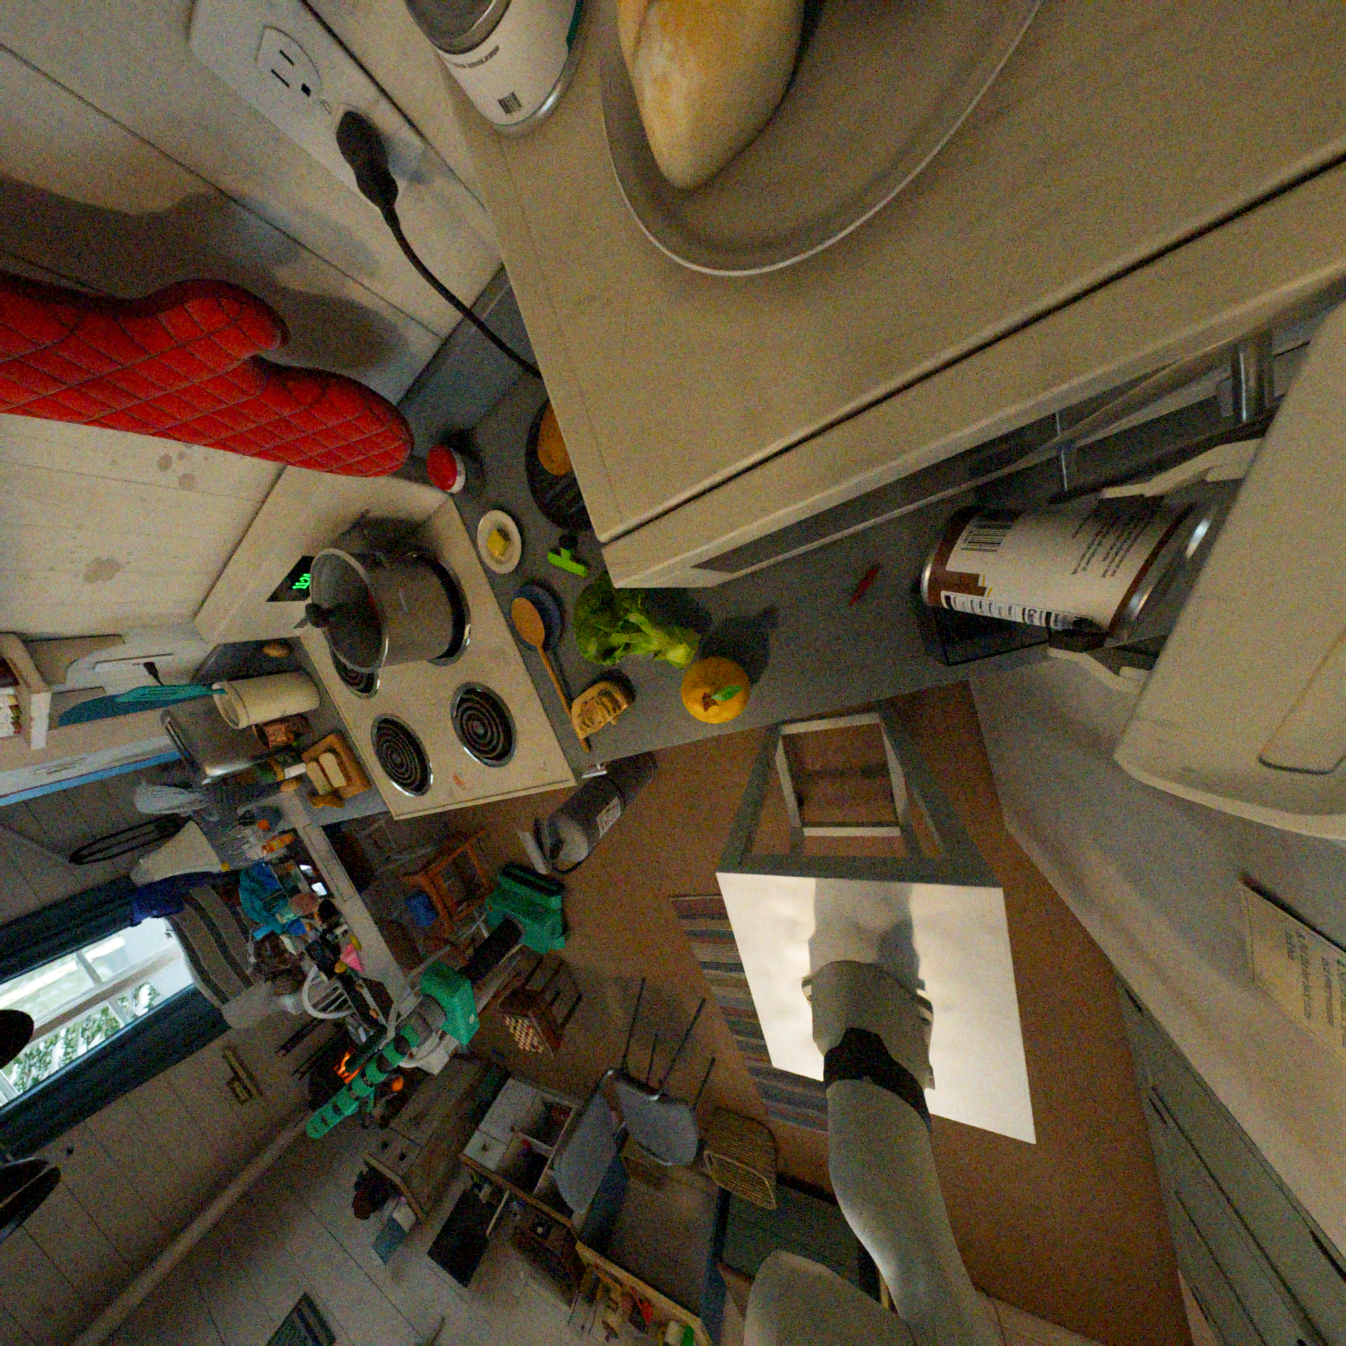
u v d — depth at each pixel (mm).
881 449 164
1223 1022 494
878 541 391
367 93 251
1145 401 209
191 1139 3520
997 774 1095
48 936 3176
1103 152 119
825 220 139
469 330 418
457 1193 3042
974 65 115
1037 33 118
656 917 2032
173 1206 3357
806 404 169
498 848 2479
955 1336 281
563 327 204
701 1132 2462
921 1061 453
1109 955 751
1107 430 268
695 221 158
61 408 279
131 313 252
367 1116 3998
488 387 497
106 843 3545
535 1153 2917
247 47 220
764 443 180
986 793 1204
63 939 3189
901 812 1132
